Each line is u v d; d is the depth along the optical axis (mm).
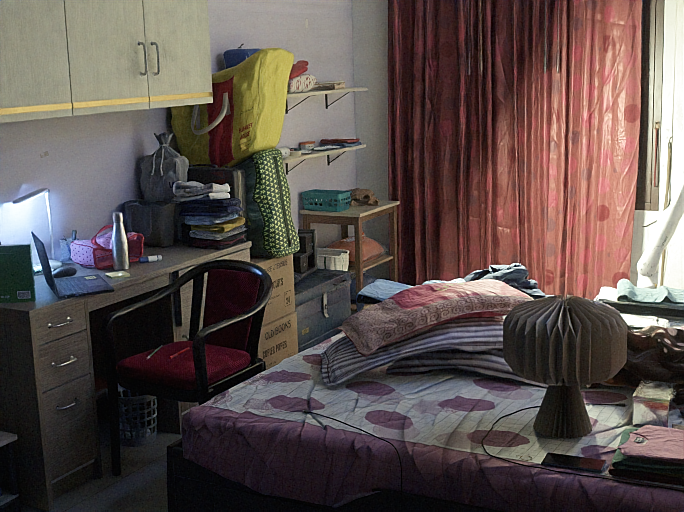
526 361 2738
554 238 5999
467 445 2811
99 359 4454
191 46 4420
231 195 4664
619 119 5666
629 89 5614
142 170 4698
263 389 3331
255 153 4738
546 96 5856
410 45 6239
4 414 3603
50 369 3589
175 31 4313
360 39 6526
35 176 4168
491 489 2645
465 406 3120
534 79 5859
